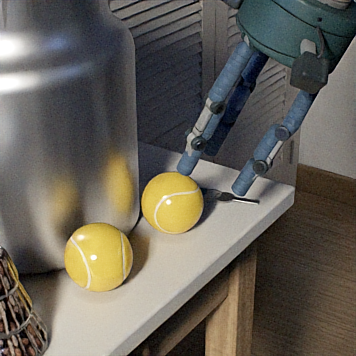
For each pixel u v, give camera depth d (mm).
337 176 2351
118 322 697
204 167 958
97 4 718
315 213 2323
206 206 876
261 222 859
